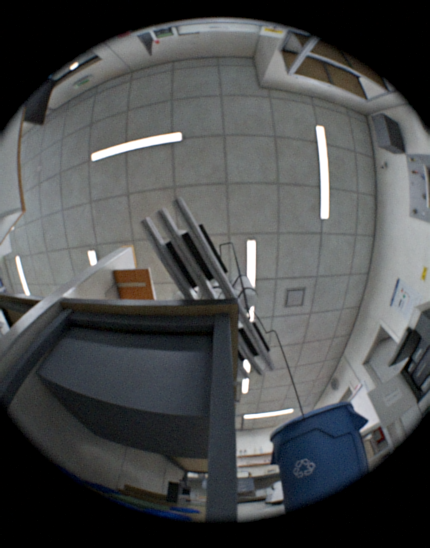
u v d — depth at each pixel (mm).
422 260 1267
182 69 1485
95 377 397
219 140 1911
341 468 414
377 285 2213
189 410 337
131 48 837
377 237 2160
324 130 1766
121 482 497
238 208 2198
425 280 1215
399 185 1467
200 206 2198
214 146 1940
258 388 3342
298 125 1780
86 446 466
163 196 2157
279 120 1777
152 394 374
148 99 1671
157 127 1839
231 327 635
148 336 582
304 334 2835
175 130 1862
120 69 1263
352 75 718
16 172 350
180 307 611
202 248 588
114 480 457
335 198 2092
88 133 1791
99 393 350
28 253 2427
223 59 1407
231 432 247
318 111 1662
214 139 1907
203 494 2080
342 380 2855
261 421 3958
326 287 2535
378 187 1922
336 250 2337
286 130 1822
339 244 2306
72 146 1838
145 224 563
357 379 2361
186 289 631
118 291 1165
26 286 2655
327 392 3328
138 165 2014
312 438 737
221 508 94
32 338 434
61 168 1947
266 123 1805
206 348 530
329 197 2094
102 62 907
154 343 551
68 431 416
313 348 2955
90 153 1911
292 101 1647
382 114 994
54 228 2278
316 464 542
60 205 2154
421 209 1152
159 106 1724
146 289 1153
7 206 334
